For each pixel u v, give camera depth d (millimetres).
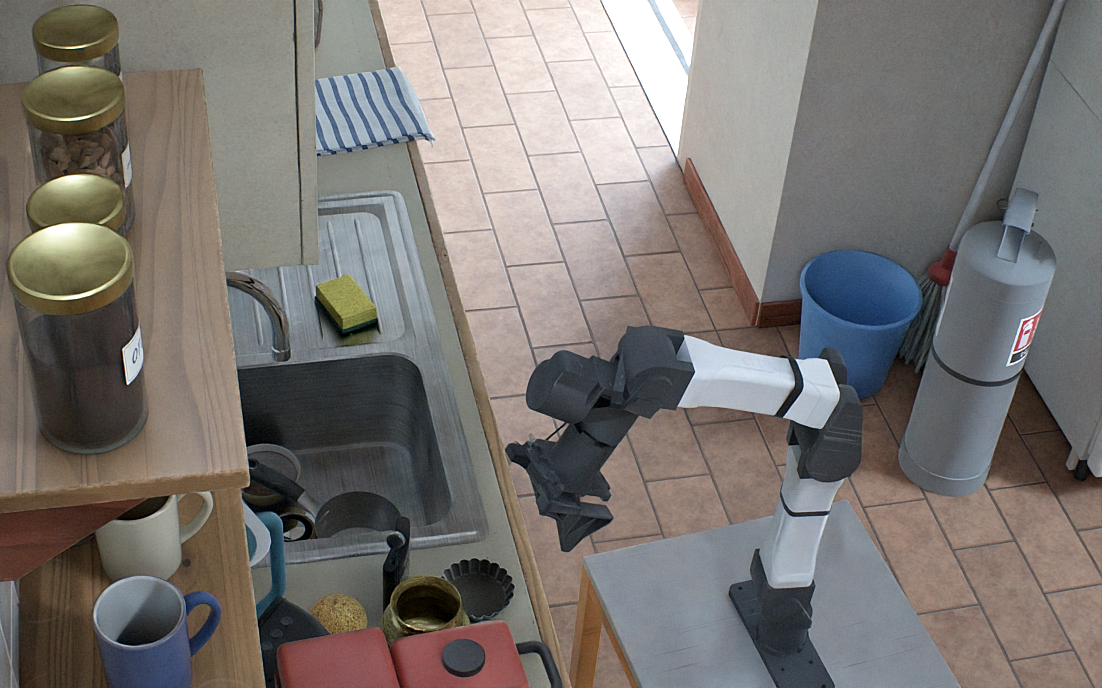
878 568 2249
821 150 3631
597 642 2322
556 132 4494
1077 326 3528
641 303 3982
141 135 1478
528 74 4703
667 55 4827
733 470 3581
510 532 2197
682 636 2138
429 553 2159
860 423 1821
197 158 1457
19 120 1483
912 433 3555
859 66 3500
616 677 3142
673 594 2190
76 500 1163
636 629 2141
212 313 1304
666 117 4580
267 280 2553
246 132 1667
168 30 1569
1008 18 3502
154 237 1370
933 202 3812
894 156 3691
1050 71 3529
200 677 1427
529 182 4313
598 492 1835
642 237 4173
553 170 4360
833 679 2101
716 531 2280
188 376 1248
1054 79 3516
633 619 2153
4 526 1233
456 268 4027
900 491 3569
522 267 4048
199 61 1599
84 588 1490
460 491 2243
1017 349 3304
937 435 3480
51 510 1233
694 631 2145
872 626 2171
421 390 2420
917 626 2176
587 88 4670
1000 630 3292
